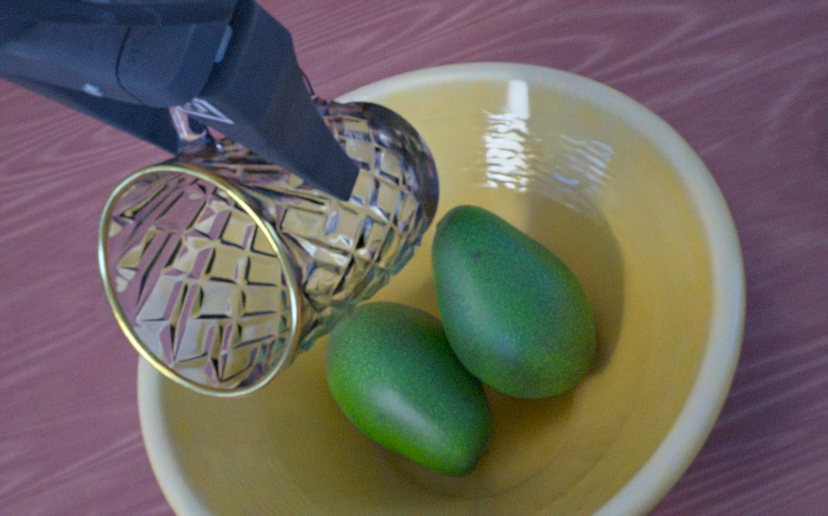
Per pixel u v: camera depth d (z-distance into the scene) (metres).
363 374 0.755
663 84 0.873
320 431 0.784
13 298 0.926
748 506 0.747
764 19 0.876
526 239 0.748
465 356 0.750
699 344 0.695
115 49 0.471
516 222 0.801
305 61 0.951
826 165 0.822
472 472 0.780
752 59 0.865
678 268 0.728
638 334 0.747
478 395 0.756
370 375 0.754
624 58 0.889
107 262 0.641
